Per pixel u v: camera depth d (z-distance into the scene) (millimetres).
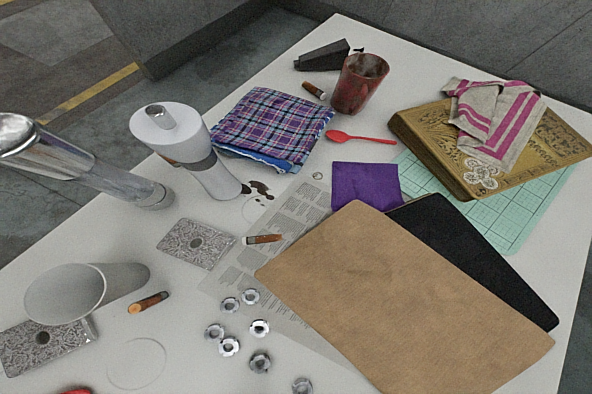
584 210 375
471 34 1299
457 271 284
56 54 1305
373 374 251
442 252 293
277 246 306
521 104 393
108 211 303
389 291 270
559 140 371
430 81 455
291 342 267
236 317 271
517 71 1361
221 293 279
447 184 357
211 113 377
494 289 282
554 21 1104
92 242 287
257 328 269
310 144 337
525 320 269
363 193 344
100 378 239
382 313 261
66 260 277
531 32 1177
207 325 266
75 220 295
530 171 342
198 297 275
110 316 260
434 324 261
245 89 403
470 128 348
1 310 253
